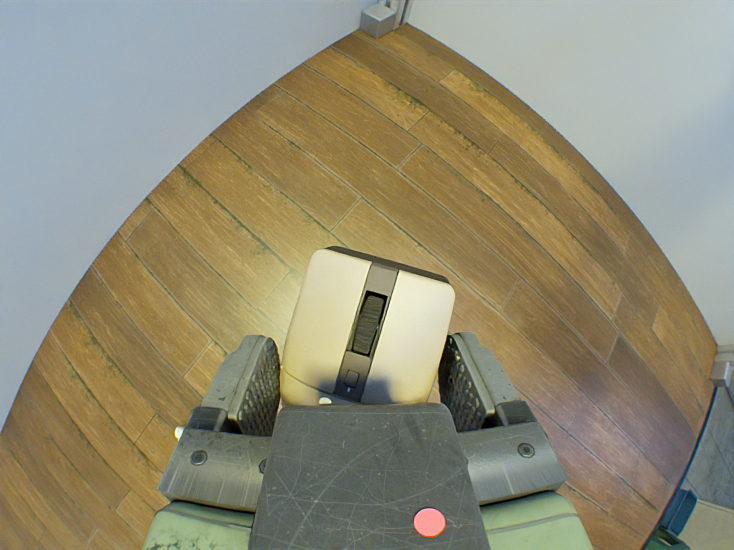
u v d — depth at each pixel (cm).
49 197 17.2
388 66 36.3
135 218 28.4
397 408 5.0
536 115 38.2
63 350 24.3
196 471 5.4
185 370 26.3
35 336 22.4
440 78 37.0
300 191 31.3
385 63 36.4
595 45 24.0
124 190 25.4
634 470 29.7
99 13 11.1
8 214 13.9
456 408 10.8
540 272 33.0
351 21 34.9
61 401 23.0
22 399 21.7
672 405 32.5
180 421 25.2
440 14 34.5
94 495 21.3
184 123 26.7
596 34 22.8
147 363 25.8
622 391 31.6
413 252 31.5
